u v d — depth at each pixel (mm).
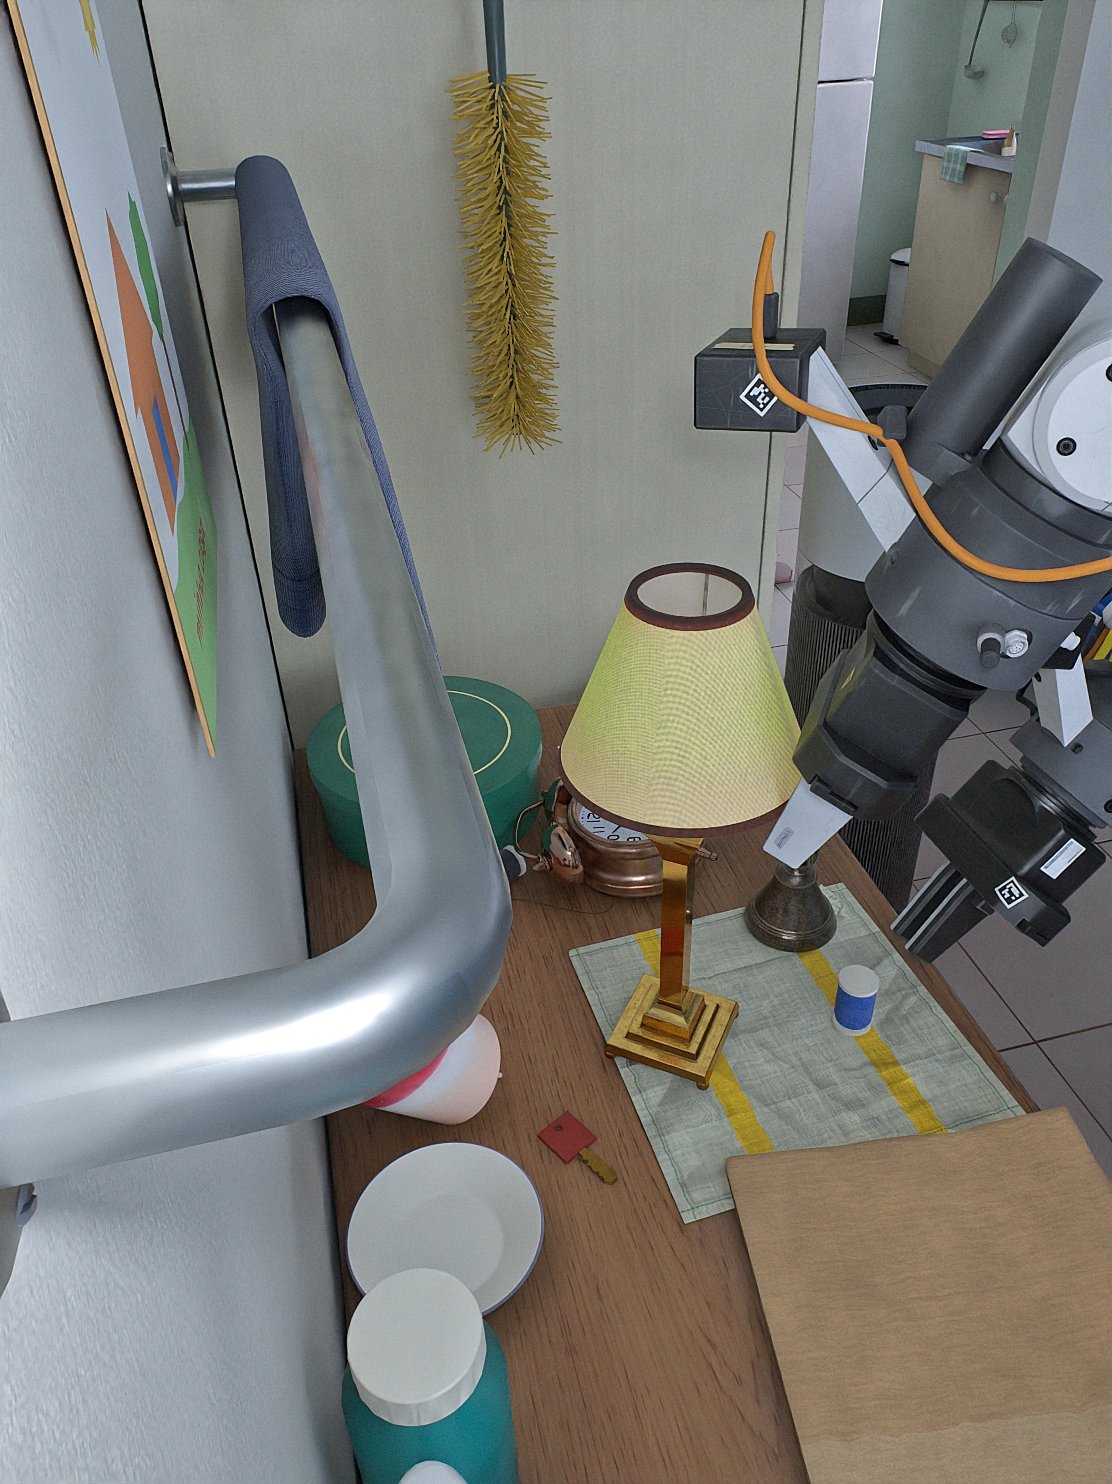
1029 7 4311
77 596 257
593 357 954
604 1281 605
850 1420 535
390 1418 405
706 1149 668
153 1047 126
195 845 371
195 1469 229
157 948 280
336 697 1075
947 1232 613
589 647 1115
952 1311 578
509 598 1062
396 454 959
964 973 1907
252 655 782
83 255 310
